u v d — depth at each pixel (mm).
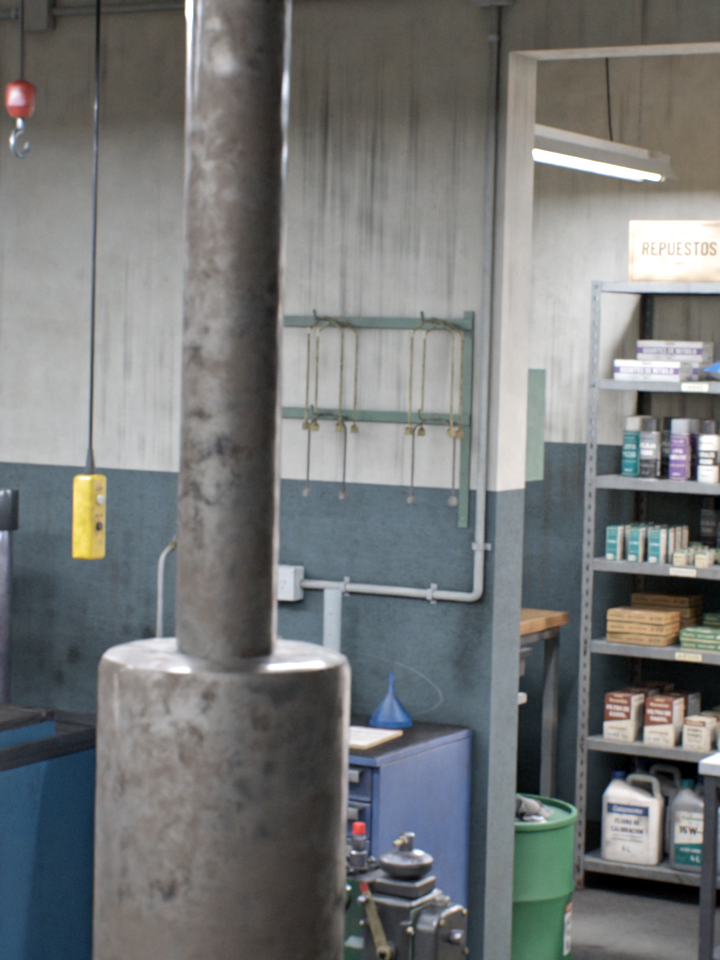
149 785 1271
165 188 5549
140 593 5635
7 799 5055
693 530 7615
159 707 1266
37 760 5146
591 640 7373
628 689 7449
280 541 5430
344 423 5227
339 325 5201
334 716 1297
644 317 7662
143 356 5601
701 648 7169
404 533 5265
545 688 7620
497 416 5136
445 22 5159
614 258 7713
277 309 1306
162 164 5550
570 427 7818
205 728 1259
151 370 5591
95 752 5347
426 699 5255
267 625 1314
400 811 4889
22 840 5112
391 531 5282
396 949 3226
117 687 1287
